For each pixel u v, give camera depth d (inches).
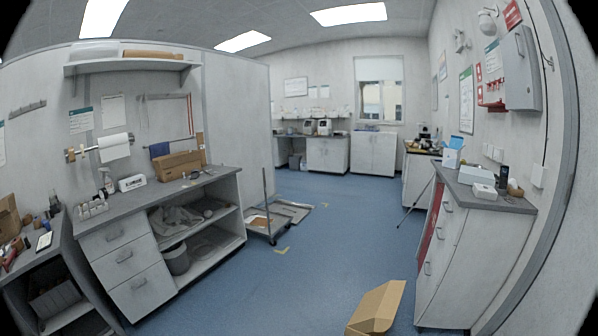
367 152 147.24
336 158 150.02
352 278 53.87
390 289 35.53
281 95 187.52
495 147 31.71
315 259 63.91
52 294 9.93
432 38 92.89
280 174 165.52
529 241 15.86
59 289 12.16
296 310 43.77
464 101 54.92
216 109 75.43
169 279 40.29
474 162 47.82
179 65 50.46
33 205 15.86
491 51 26.96
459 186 27.65
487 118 37.27
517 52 13.78
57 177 24.27
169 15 72.63
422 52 116.94
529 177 18.64
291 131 193.68
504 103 25.50
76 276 15.33
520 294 13.20
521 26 10.03
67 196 27.48
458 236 23.84
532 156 17.72
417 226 77.50
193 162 56.70
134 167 48.05
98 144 32.88
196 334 33.64
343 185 134.27
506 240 19.08
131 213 31.11
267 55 181.35
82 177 32.12
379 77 141.90
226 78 76.85
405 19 91.80
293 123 190.16
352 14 96.85
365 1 79.57
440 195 43.16
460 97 59.07
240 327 37.85
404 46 122.31
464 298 24.49
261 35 130.81
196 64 53.67
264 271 58.56
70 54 18.09
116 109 39.39
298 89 176.71
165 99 54.32
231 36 125.75
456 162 37.77
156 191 41.84
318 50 156.78
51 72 15.58
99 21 42.55
